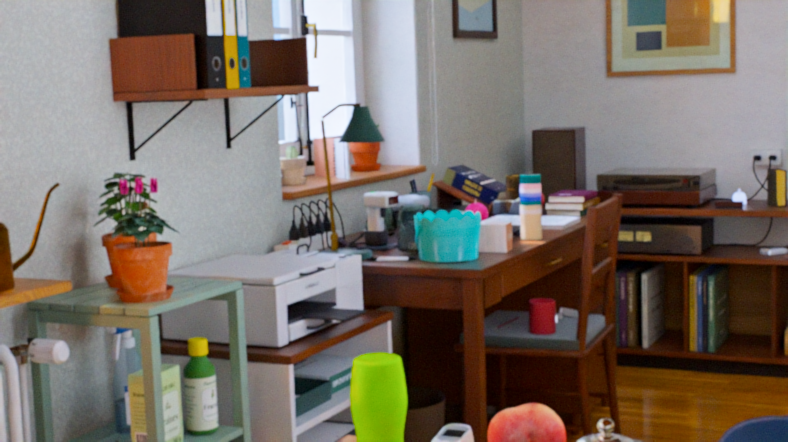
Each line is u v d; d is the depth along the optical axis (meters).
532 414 1.474
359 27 4.545
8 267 2.389
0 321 2.595
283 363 2.797
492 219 4.128
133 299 2.527
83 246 2.832
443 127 4.731
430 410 3.495
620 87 5.362
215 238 3.325
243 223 3.451
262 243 3.545
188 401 2.730
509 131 5.402
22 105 2.641
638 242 4.980
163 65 2.837
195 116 3.227
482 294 3.255
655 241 4.953
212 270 2.999
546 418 1.473
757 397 4.552
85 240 2.838
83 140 2.824
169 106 3.122
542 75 5.511
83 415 2.845
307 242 3.603
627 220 5.153
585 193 4.333
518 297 4.173
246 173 3.459
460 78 4.876
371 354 1.568
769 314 5.197
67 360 2.791
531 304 3.619
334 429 3.197
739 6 5.097
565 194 4.319
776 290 4.785
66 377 2.789
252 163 3.487
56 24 2.733
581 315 3.513
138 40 2.859
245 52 2.964
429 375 4.362
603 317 3.845
